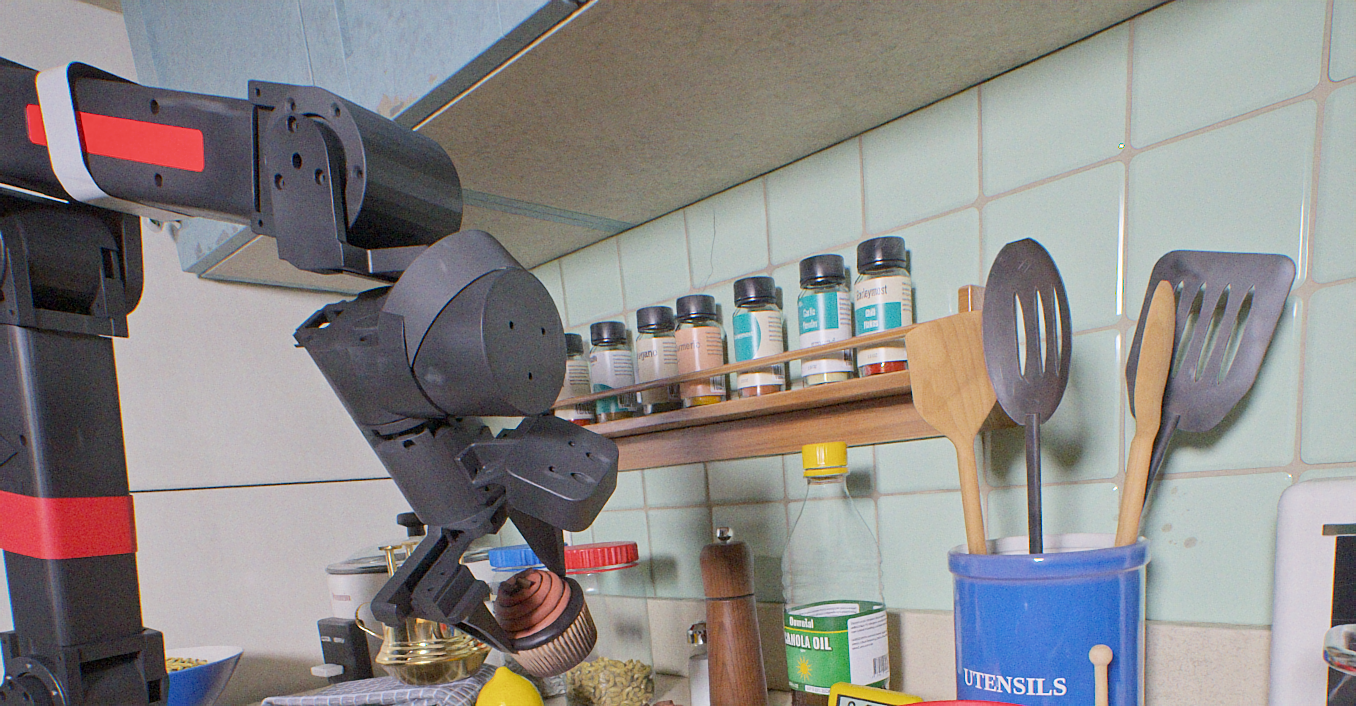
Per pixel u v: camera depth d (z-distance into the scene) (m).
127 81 0.445
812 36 0.558
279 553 1.086
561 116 0.640
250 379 1.049
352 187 0.370
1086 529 0.662
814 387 0.717
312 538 1.113
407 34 0.595
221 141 0.397
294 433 1.089
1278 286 0.498
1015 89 0.636
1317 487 0.483
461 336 0.362
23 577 0.530
